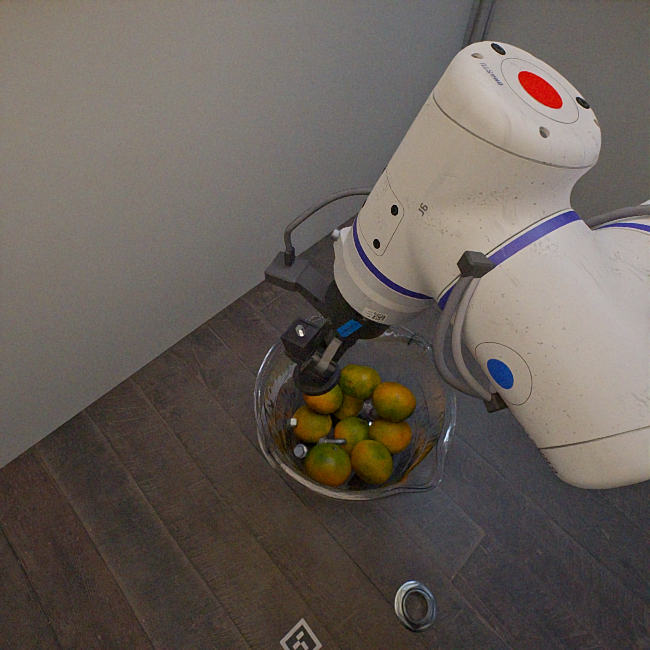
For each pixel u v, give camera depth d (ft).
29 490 2.689
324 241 3.762
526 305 0.745
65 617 2.345
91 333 2.560
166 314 2.939
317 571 2.454
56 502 2.652
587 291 0.718
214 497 2.664
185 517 2.605
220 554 2.501
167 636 2.299
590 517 2.596
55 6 1.467
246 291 3.465
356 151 3.293
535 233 0.751
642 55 2.694
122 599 2.387
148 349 3.047
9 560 2.489
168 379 3.081
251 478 2.722
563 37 2.949
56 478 2.727
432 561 2.478
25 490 2.689
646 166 3.052
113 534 2.558
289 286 1.377
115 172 2.010
